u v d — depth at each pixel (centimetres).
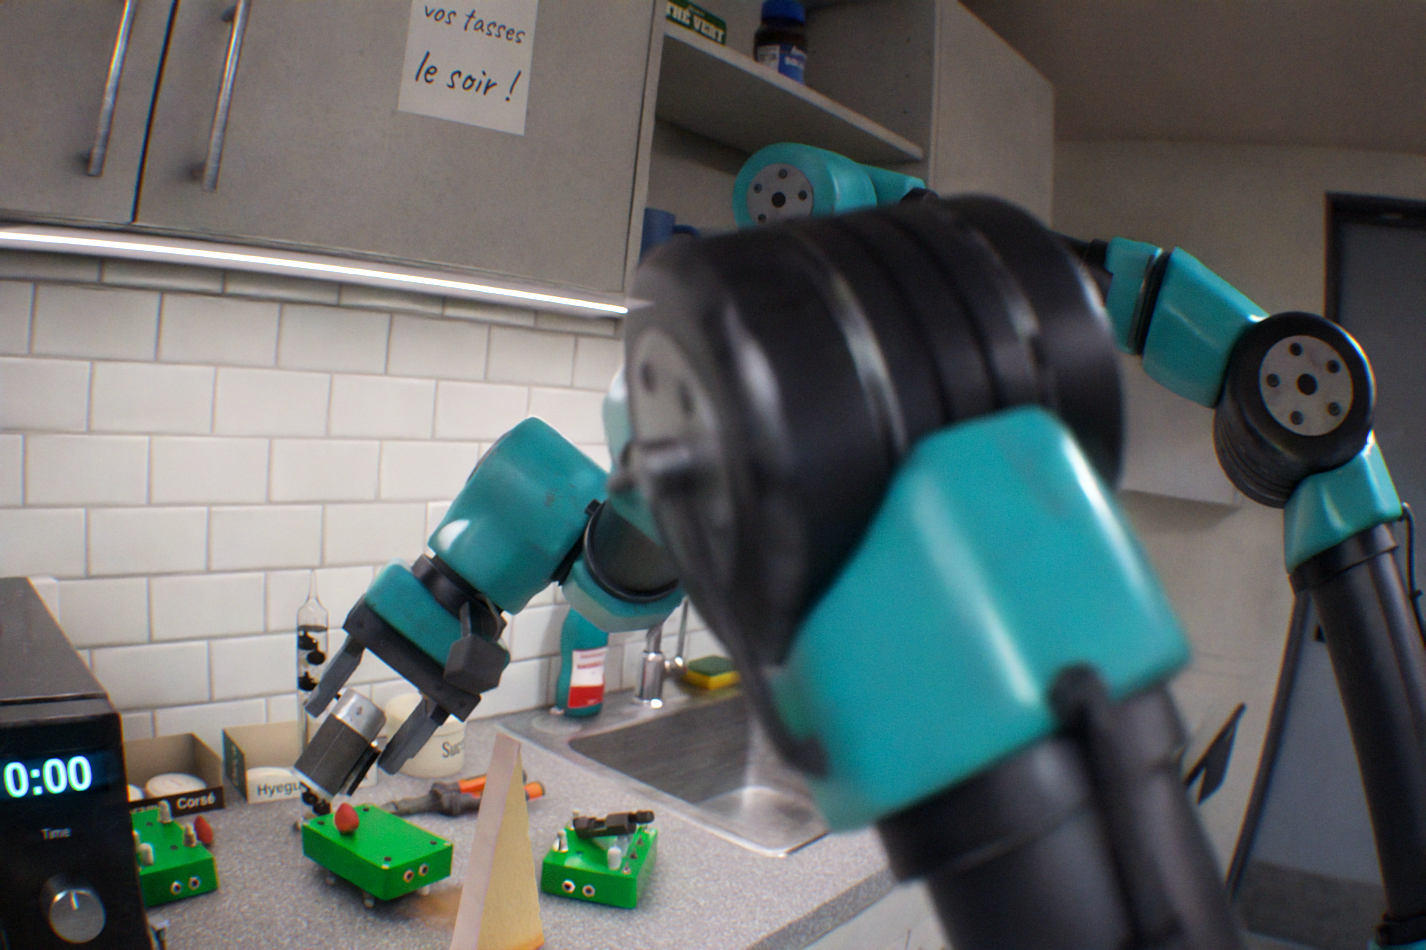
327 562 111.5
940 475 19.8
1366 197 196.8
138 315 89.7
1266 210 216.8
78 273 83.7
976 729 18.1
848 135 137.1
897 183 68.8
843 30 155.2
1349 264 213.7
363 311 111.3
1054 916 17.5
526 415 132.4
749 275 21.0
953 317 21.1
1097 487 20.5
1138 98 206.7
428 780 108.9
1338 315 214.4
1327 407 50.9
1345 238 213.9
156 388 92.5
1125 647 18.4
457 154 83.1
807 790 154.5
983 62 157.2
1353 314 213.7
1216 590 228.2
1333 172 202.7
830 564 20.5
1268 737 215.4
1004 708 17.8
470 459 126.1
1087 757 18.0
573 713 136.7
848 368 20.2
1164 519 238.8
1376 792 46.0
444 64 80.2
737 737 156.9
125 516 91.2
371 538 116.0
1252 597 221.2
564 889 85.6
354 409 112.1
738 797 155.2
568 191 93.3
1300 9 134.8
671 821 106.1
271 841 86.4
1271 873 222.6
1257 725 217.9
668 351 23.0
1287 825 221.3
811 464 19.7
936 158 146.8
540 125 89.5
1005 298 21.7
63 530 85.6
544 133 90.0
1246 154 219.4
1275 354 53.2
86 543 88.0
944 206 24.1
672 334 22.8
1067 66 196.6
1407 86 148.6
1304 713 221.4
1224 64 171.5
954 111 150.2
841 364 20.2
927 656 18.9
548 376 134.2
